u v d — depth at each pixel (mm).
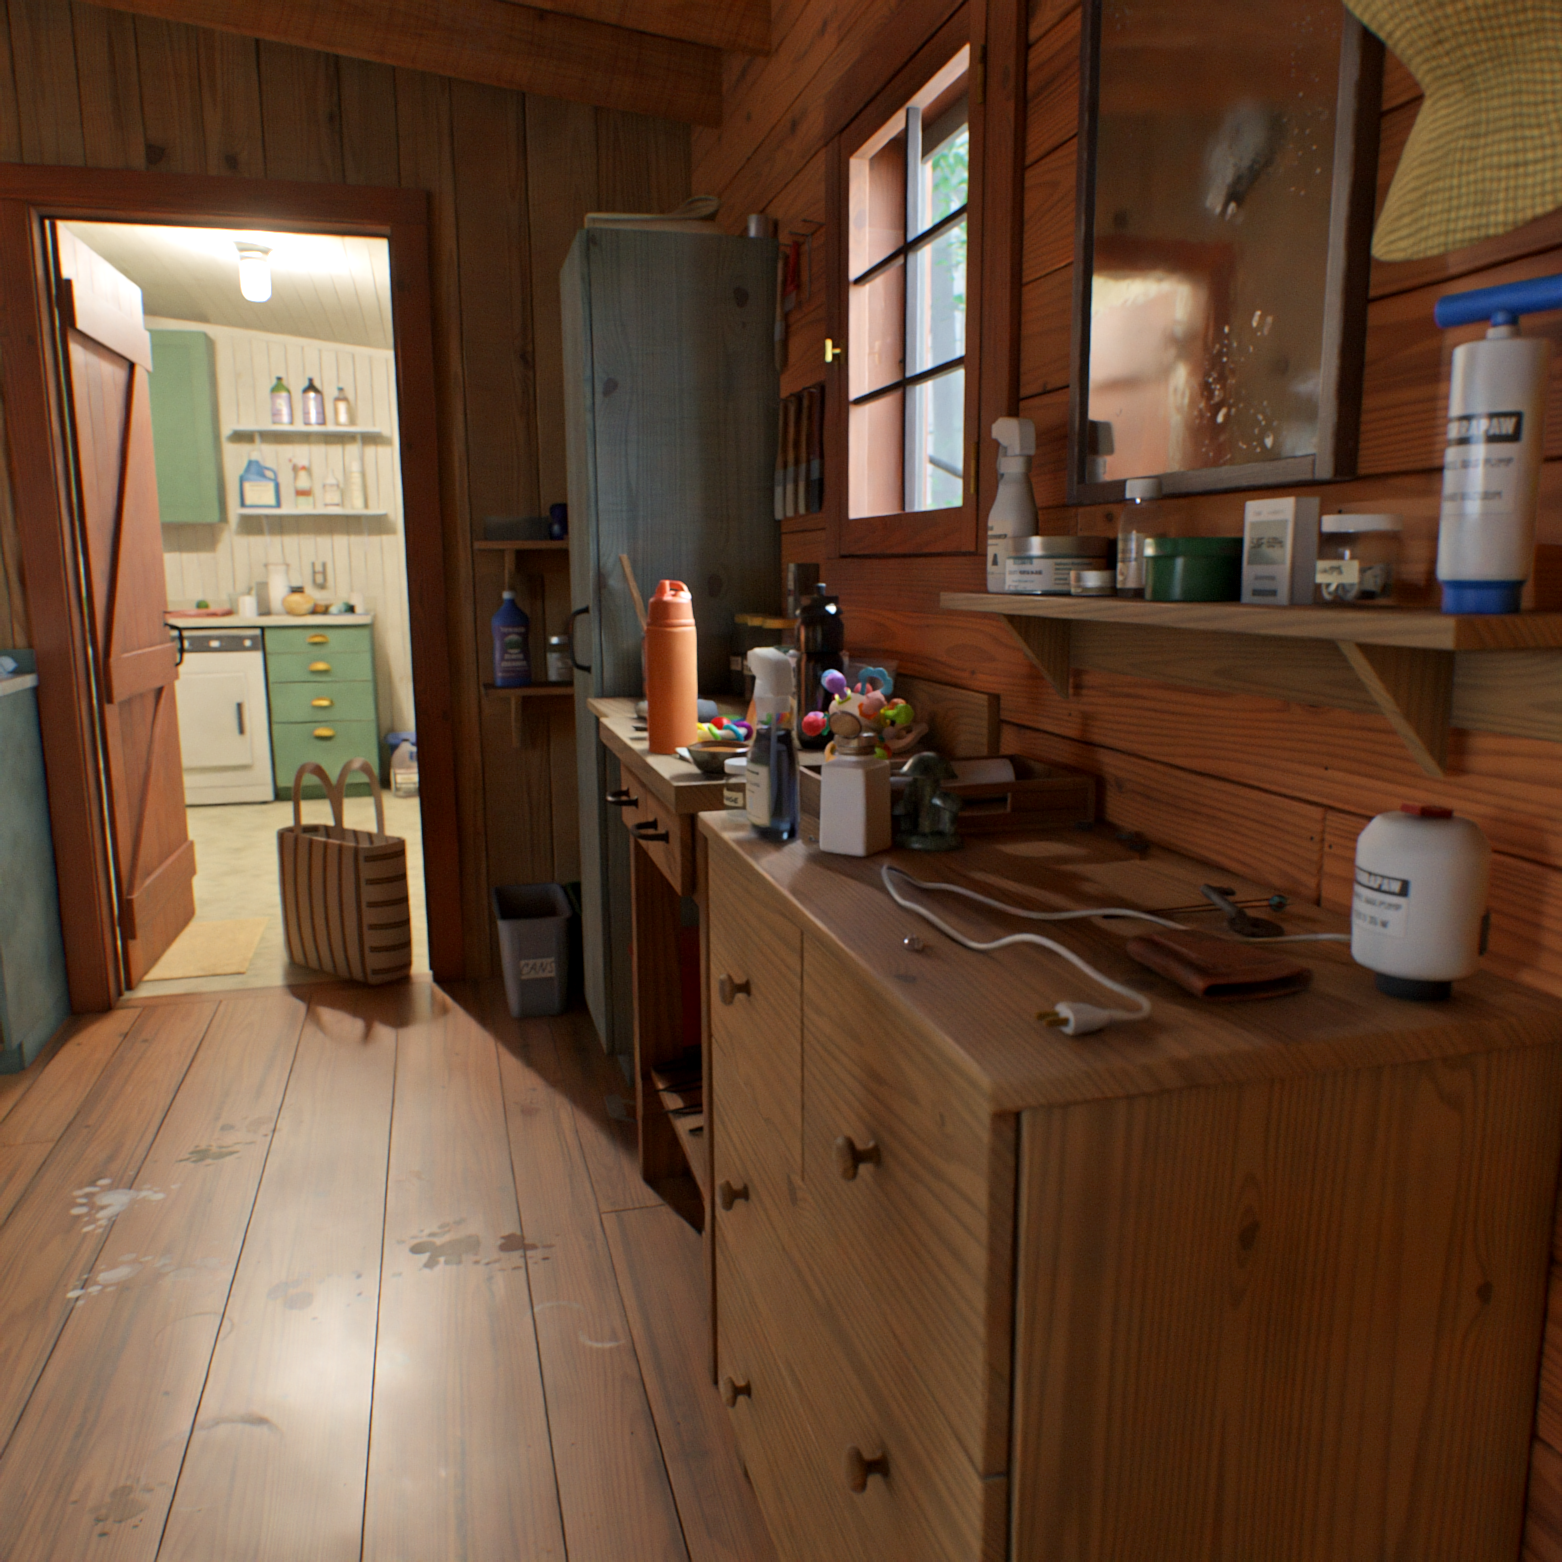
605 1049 2861
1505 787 922
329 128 3217
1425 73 761
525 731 3590
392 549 6905
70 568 3255
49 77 3045
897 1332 960
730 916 1449
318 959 3724
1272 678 1138
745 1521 1579
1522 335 887
